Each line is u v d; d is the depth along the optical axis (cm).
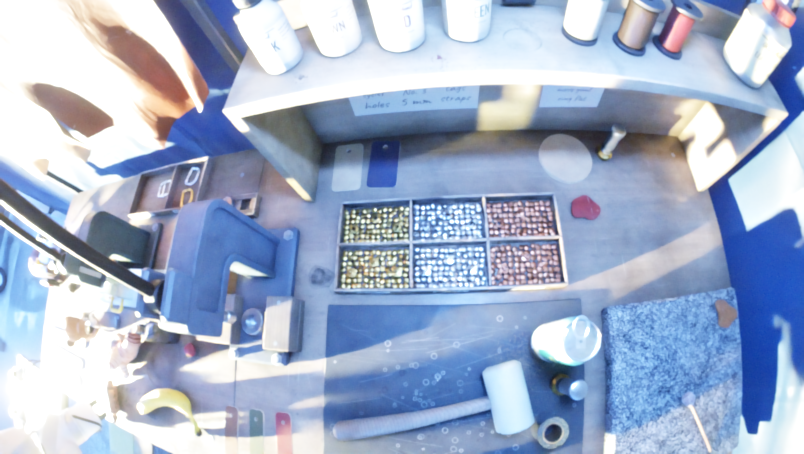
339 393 43.5
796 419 16.8
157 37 31.8
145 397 46.0
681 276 38.4
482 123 51.4
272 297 45.7
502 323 42.5
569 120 47.8
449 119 51.0
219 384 47.5
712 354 30.9
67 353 56.8
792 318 23.8
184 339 51.4
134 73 36.0
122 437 110.5
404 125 53.2
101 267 21.5
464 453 37.6
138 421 47.6
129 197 67.7
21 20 18.9
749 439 26.4
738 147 29.3
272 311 44.9
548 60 25.7
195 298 31.6
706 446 26.3
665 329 34.4
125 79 36.1
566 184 47.3
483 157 51.6
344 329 46.5
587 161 47.1
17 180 76.8
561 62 25.4
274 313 44.8
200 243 33.0
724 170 33.8
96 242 45.8
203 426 45.4
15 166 67.7
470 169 51.3
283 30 27.0
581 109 44.7
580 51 25.5
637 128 46.3
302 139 49.8
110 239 49.3
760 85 19.0
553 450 35.1
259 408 45.0
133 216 62.6
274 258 50.4
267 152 40.0
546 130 51.1
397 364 43.4
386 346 44.6
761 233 33.2
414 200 49.4
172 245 33.6
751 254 36.2
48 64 29.7
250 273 46.8
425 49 28.6
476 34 26.8
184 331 30.1
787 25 10.3
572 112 45.8
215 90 55.7
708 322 32.6
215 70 51.2
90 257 20.2
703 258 38.1
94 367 53.1
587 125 48.3
